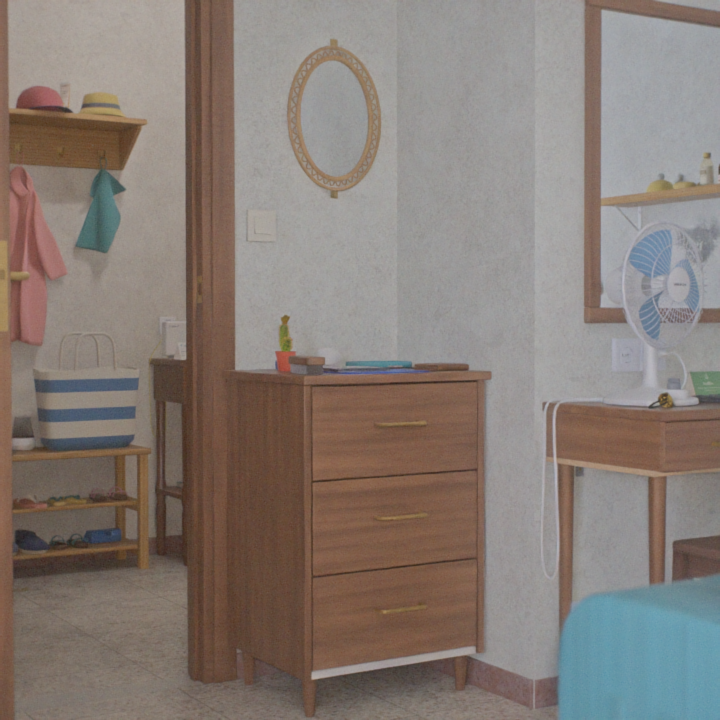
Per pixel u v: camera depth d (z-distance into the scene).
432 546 3.279
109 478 5.278
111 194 5.173
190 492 3.476
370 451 3.179
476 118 3.395
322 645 3.123
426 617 3.274
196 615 3.472
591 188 3.252
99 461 5.255
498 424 3.334
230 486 3.433
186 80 3.487
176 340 5.264
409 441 3.237
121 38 5.263
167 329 5.241
